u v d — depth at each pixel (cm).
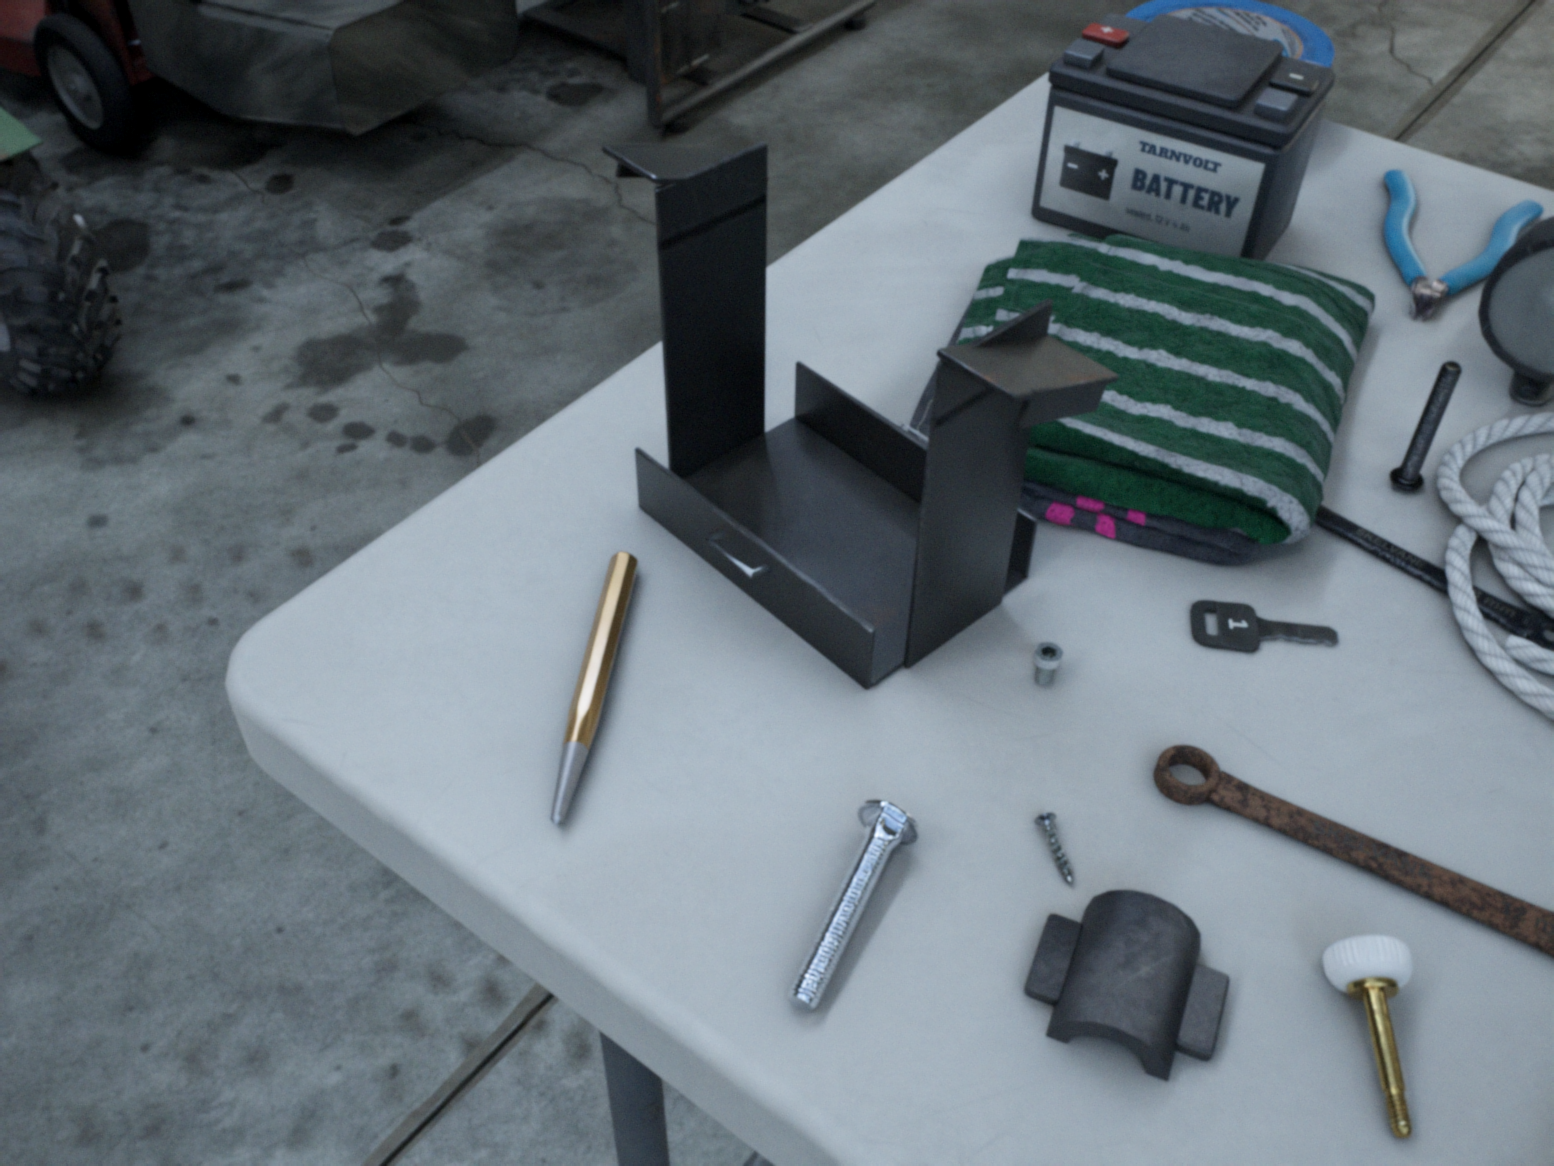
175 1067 119.3
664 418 61.4
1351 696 50.8
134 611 155.9
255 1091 117.9
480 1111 116.9
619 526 56.6
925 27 259.8
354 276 201.7
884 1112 39.9
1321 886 45.2
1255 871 45.6
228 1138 115.1
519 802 47.2
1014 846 46.2
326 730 49.3
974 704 50.3
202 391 183.1
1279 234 70.9
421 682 50.8
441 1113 116.7
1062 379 42.5
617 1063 61.3
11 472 171.7
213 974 125.3
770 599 52.8
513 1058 120.1
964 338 62.3
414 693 50.5
